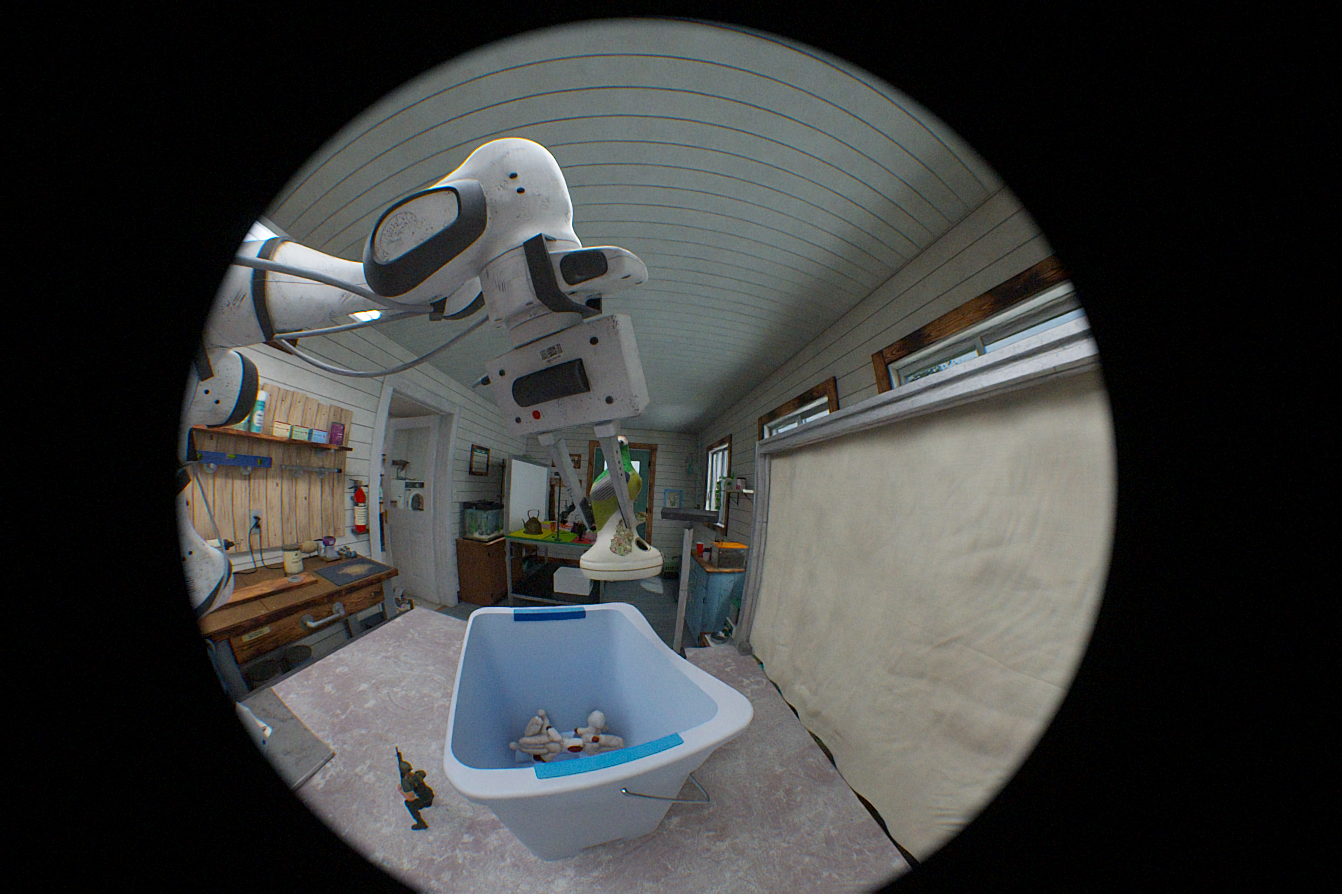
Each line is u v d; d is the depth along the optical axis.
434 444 2.185
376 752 0.149
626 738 0.328
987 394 0.128
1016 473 0.105
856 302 0.874
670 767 0.128
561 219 0.129
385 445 3.581
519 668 0.349
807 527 0.593
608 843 0.144
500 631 0.344
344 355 0.811
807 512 0.599
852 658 0.344
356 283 0.120
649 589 3.650
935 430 0.232
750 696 0.536
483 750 0.157
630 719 0.331
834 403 1.185
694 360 1.927
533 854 0.101
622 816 0.140
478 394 2.680
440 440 2.217
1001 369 0.096
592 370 0.187
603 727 0.366
